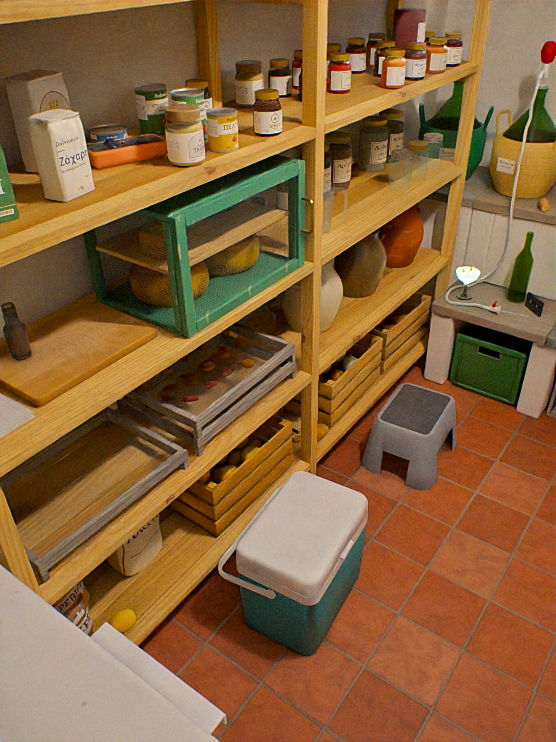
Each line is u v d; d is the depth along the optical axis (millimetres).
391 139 2480
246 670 1772
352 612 1916
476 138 2681
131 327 1477
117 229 1591
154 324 1524
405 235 2532
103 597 1810
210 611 1927
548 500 2277
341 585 1835
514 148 2524
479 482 2356
